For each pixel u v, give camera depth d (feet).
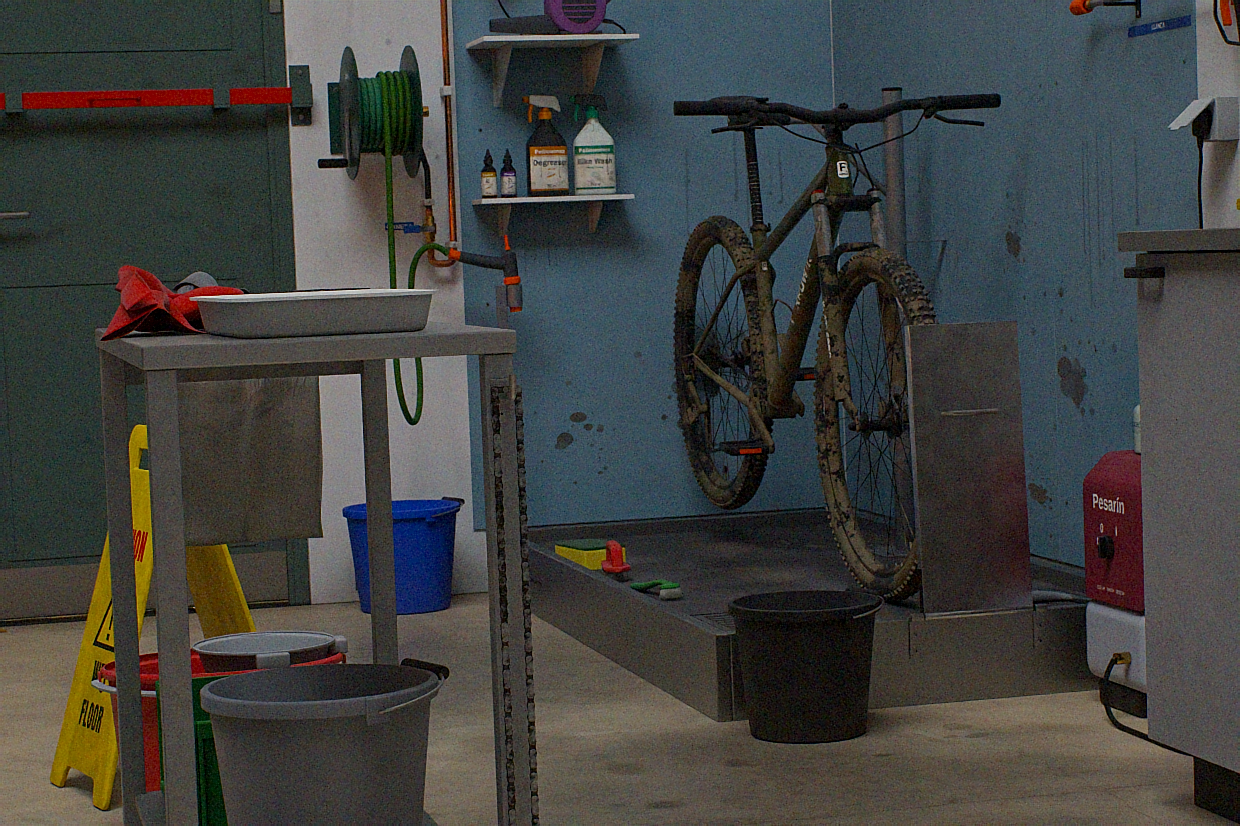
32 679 18.355
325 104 21.555
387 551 11.963
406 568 20.862
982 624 16.122
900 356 17.787
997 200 19.242
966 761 14.280
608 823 13.074
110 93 20.999
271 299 9.160
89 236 21.235
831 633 14.845
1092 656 15.848
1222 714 12.200
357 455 21.780
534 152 21.680
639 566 20.079
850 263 17.787
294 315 9.227
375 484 11.932
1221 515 12.105
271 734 9.436
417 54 21.729
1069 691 16.300
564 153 21.772
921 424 15.991
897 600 17.424
